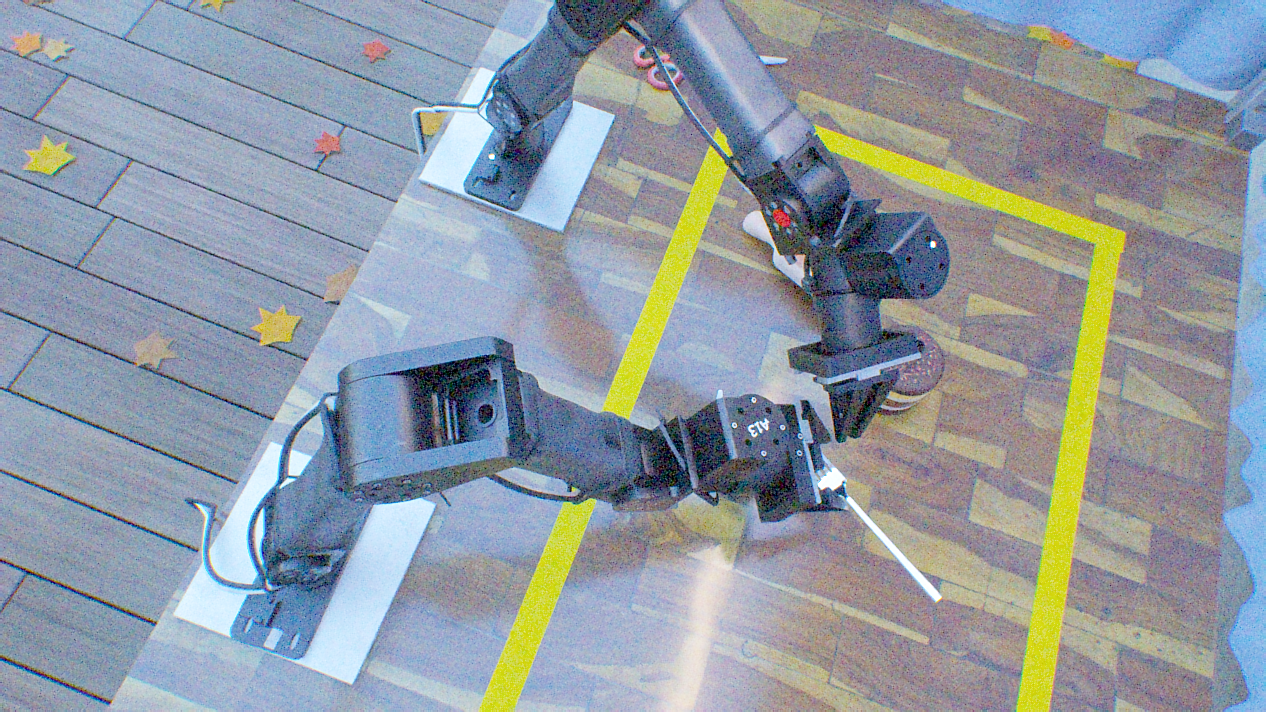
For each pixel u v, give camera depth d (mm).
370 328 1023
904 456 1022
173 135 2097
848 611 946
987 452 1034
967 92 1249
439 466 562
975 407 1056
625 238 1103
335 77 2207
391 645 890
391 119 2173
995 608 962
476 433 608
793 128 751
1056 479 1029
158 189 2037
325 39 2249
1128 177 1215
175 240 2004
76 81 2131
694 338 1057
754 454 738
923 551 980
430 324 1032
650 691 896
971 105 1240
